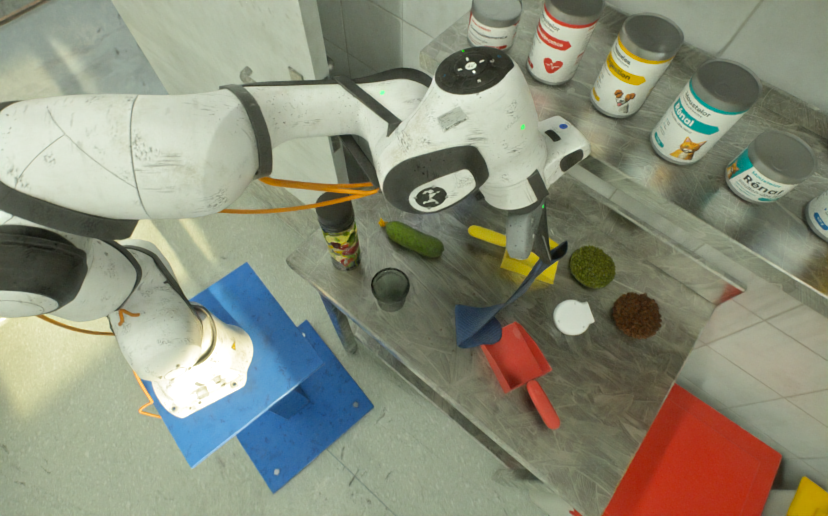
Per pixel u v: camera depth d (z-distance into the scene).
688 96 0.519
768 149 0.531
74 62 2.425
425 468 1.610
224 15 0.978
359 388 1.712
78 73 2.391
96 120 0.349
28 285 0.382
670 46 0.528
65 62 2.423
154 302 0.685
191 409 0.969
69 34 2.517
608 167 0.584
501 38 0.638
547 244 0.676
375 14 1.053
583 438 0.847
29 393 1.678
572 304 0.916
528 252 0.575
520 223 0.559
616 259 1.016
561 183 1.021
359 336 1.611
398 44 1.074
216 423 0.967
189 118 0.374
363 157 0.532
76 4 2.628
